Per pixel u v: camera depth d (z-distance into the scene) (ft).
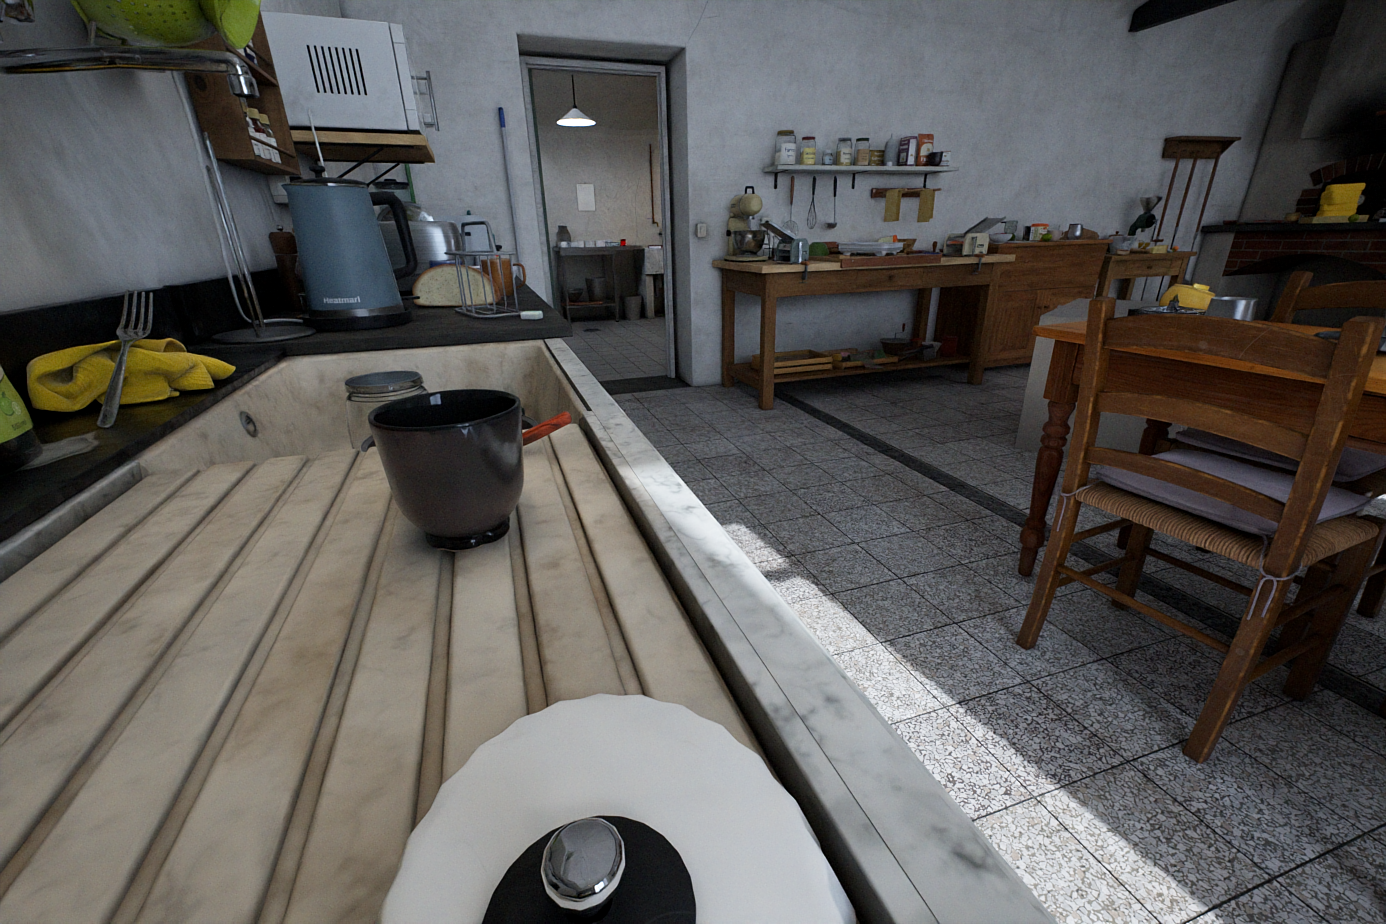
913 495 8.218
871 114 13.312
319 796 0.729
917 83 13.412
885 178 13.937
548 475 1.663
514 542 1.339
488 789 0.618
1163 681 4.839
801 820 0.586
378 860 0.650
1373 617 5.557
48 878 0.645
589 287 24.785
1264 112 16.979
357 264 3.472
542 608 1.074
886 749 0.724
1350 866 3.471
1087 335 4.282
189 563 1.250
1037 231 14.213
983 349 13.516
